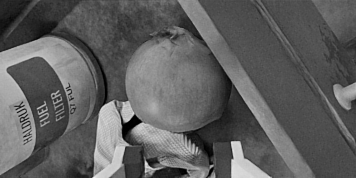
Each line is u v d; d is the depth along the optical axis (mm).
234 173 200
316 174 231
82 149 419
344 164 263
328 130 271
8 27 418
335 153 261
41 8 389
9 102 290
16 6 383
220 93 258
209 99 253
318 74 307
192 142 306
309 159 234
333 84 319
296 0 356
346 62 368
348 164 267
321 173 236
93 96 362
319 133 259
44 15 390
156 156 306
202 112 254
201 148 329
